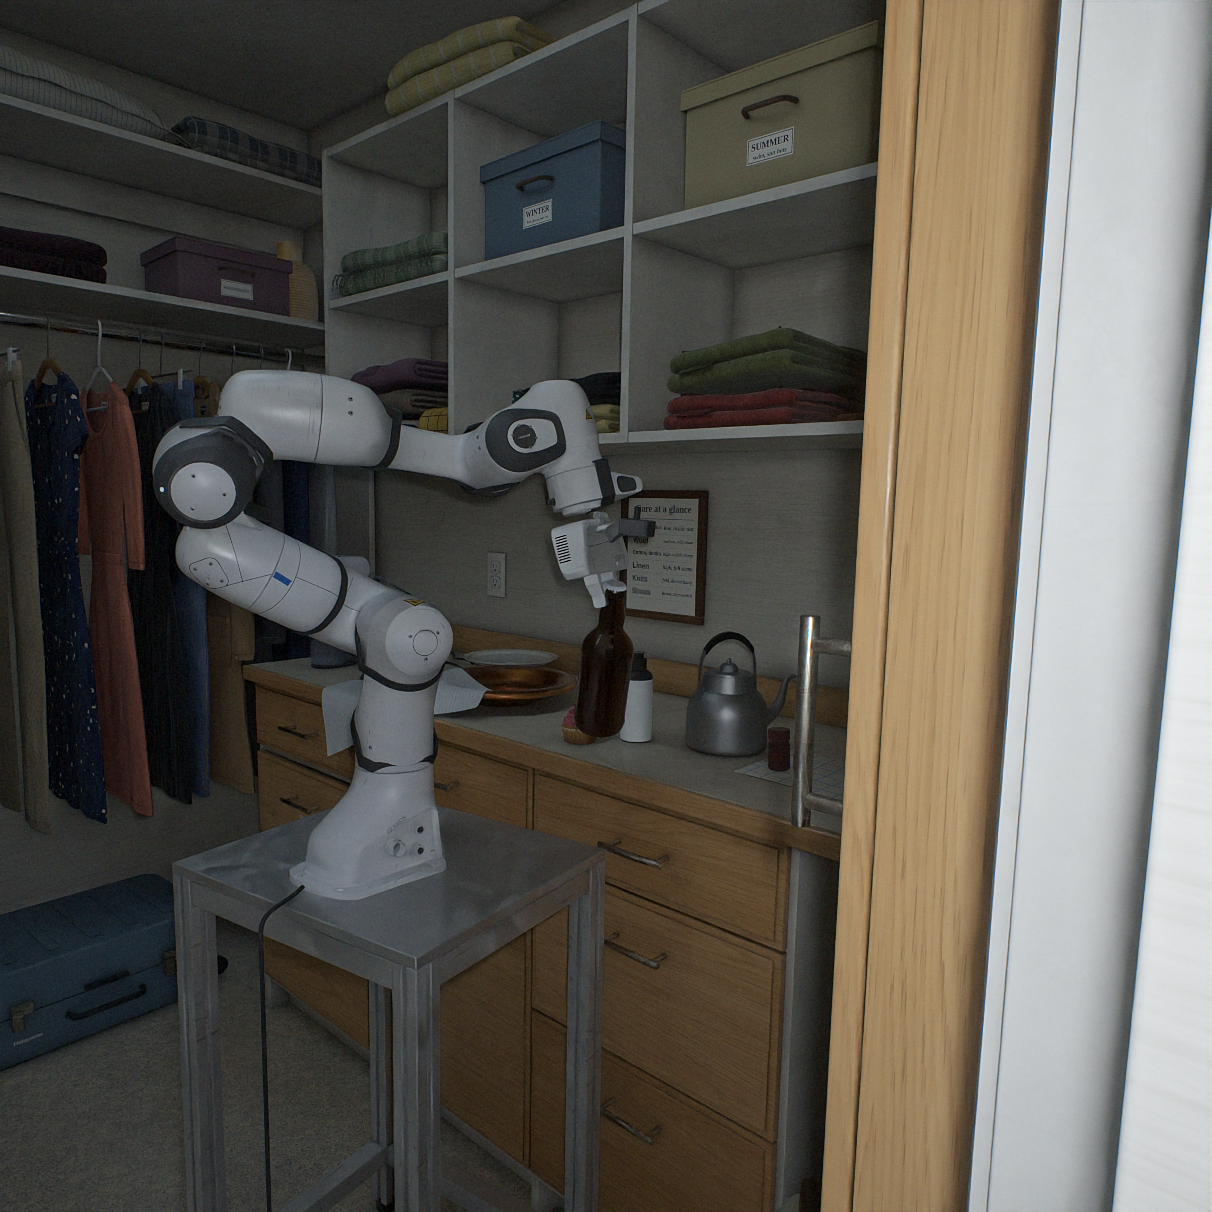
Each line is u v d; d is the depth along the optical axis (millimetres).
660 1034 1391
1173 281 202
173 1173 1753
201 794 2315
